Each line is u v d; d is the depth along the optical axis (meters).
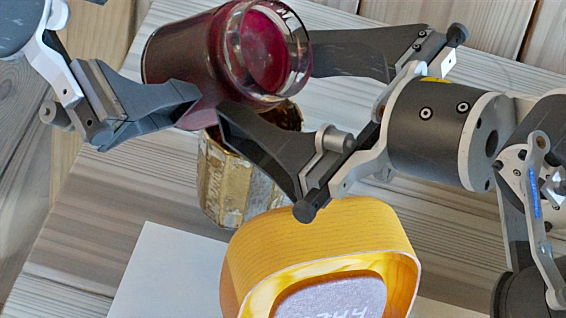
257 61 0.959
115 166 1.248
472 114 0.884
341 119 1.329
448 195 1.297
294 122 1.200
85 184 1.231
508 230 0.893
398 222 1.119
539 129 0.865
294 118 1.199
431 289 1.231
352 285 1.091
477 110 0.885
